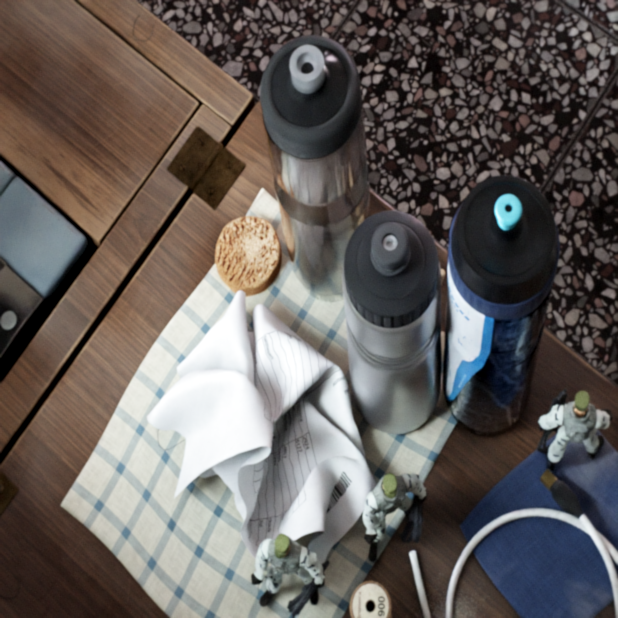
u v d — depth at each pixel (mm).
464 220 847
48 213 1144
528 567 1003
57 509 1058
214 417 1037
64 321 1114
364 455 1042
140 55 1199
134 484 1059
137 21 1211
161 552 1037
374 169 2003
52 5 1227
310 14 2110
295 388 1023
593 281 1905
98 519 1051
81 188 1157
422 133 2016
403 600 1006
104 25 1221
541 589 996
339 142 905
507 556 1007
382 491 949
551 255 836
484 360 924
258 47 2098
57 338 1109
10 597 1037
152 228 1136
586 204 1948
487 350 904
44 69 1203
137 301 1114
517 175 1975
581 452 1030
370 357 952
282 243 1119
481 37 2064
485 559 1008
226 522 1040
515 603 994
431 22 2082
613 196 1948
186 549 1036
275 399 1040
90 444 1075
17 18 1226
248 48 2100
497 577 1002
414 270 888
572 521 1008
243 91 1174
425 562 1014
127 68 1195
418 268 889
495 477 1032
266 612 1013
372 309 886
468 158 1993
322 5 2114
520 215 819
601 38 2041
